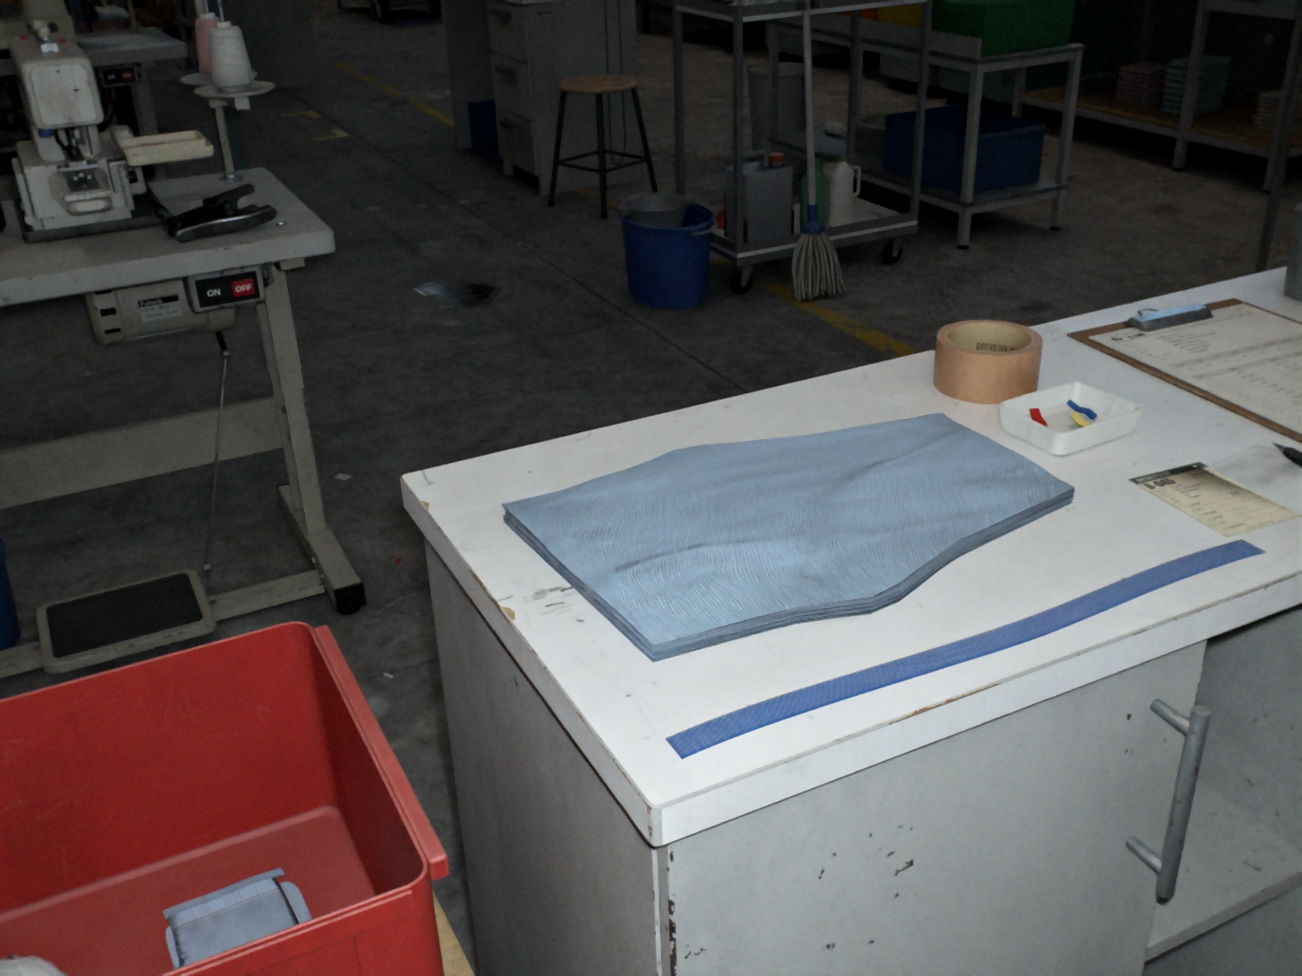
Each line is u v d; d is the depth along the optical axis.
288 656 1.055
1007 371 1.171
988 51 4.228
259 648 1.040
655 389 3.457
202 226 2.120
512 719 1.001
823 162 5.115
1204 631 0.886
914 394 1.213
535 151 5.251
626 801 0.749
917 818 0.849
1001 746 0.859
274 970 0.756
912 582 0.899
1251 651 1.214
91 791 1.024
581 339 3.816
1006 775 0.874
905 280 4.201
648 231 3.924
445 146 6.244
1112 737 0.913
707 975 0.815
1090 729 0.897
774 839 0.792
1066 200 4.995
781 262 4.418
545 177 5.314
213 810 1.082
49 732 0.988
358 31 10.046
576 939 0.981
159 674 1.010
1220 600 0.881
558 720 0.888
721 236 4.195
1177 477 1.042
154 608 2.427
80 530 2.852
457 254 4.632
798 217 4.365
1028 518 0.983
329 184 5.634
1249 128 5.192
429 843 0.812
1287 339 1.292
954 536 0.940
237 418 2.612
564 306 4.086
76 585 2.640
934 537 0.939
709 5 3.825
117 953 0.995
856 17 4.315
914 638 0.852
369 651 2.389
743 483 1.027
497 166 5.834
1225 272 4.159
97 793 1.027
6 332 4.040
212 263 2.094
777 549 0.931
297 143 6.417
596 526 0.971
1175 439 1.107
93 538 2.817
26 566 2.717
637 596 0.881
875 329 3.807
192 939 0.993
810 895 0.830
